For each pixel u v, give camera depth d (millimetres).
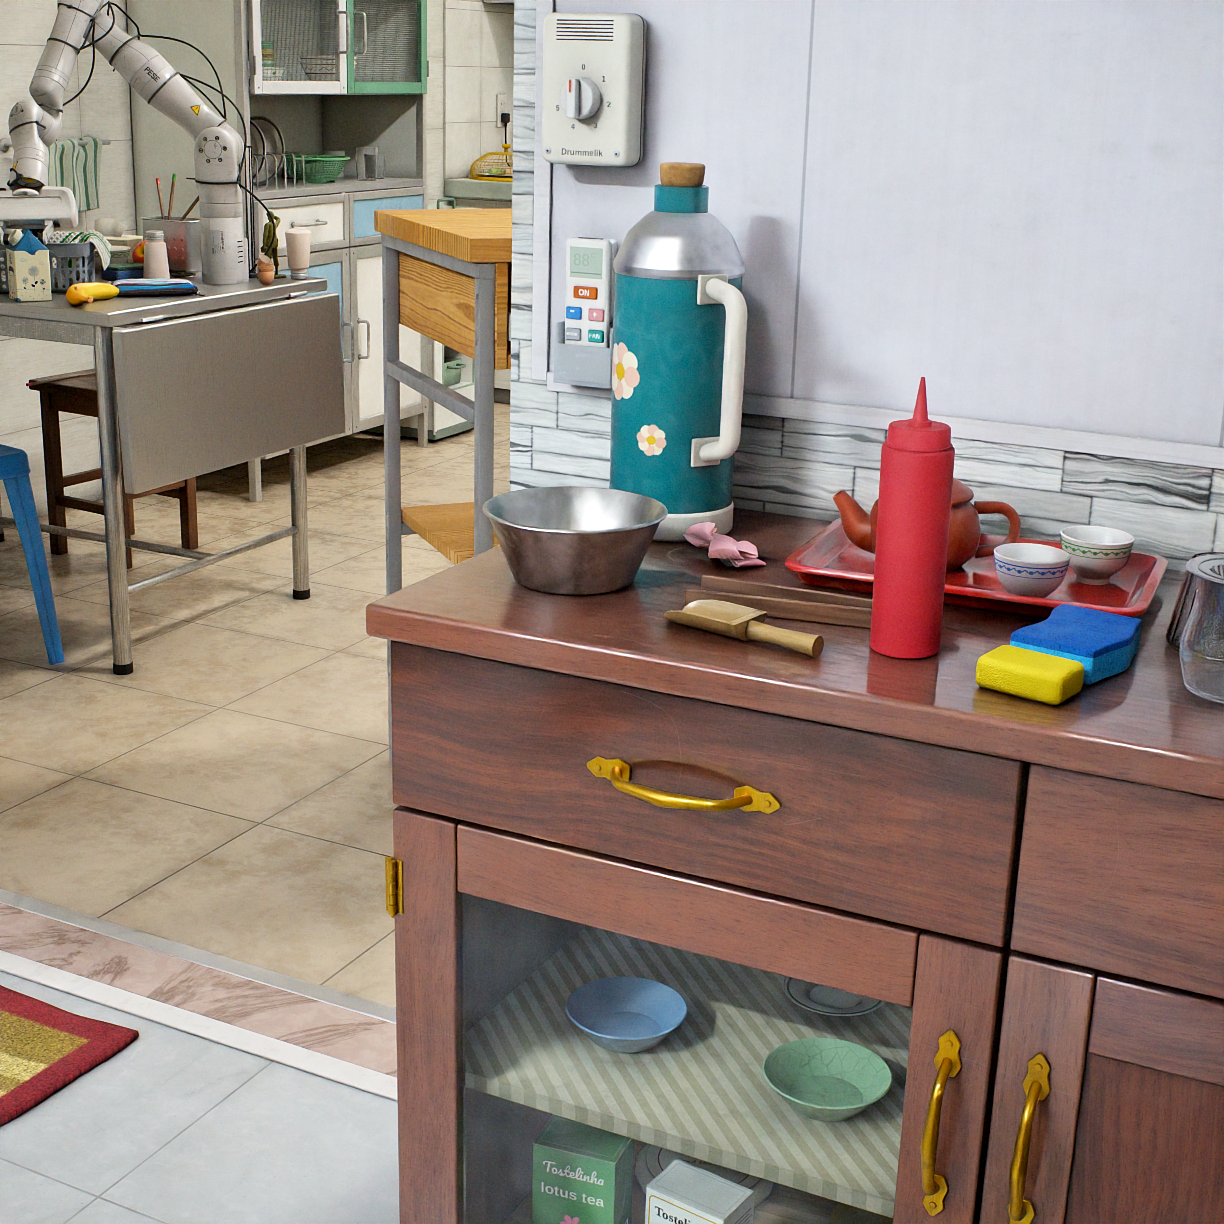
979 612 1404
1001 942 1226
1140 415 1529
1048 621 1294
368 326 5254
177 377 3442
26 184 3503
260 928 2533
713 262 1521
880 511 1272
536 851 1388
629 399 1567
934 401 1610
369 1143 2032
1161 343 1505
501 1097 1517
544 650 1318
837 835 1262
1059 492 1577
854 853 1260
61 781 3027
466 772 1398
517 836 1398
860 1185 1382
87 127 4693
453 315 2640
